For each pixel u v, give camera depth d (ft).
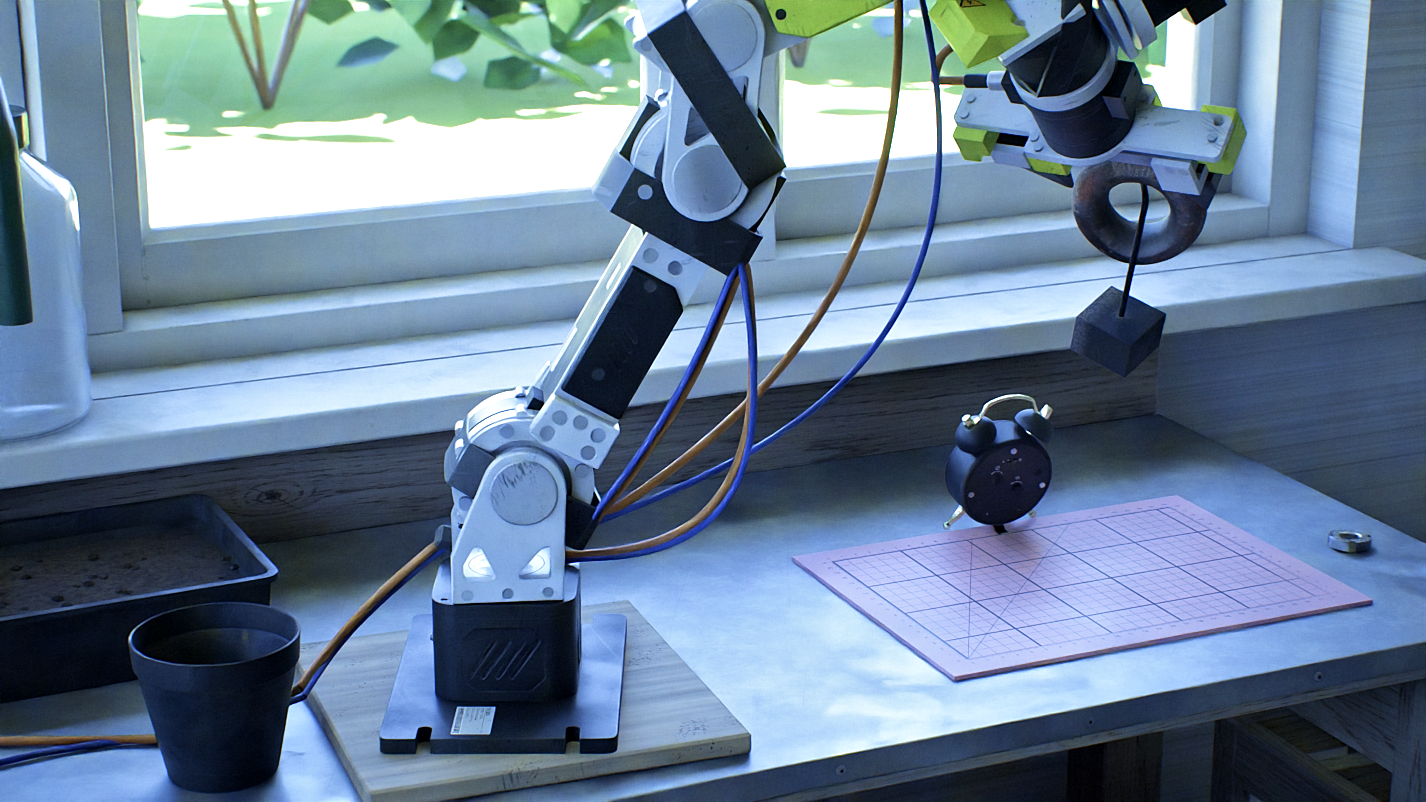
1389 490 7.183
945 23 4.481
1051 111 4.637
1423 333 7.081
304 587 5.471
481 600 4.667
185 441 5.415
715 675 5.017
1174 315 6.360
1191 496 6.016
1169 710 4.952
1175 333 6.378
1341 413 7.039
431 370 5.818
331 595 5.427
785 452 6.214
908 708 4.866
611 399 4.605
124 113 5.848
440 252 6.249
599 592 5.440
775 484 6.104
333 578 5.521
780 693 4.934
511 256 6.327
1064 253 6.770
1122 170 4.981
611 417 4.626
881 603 5.351
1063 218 6.850
